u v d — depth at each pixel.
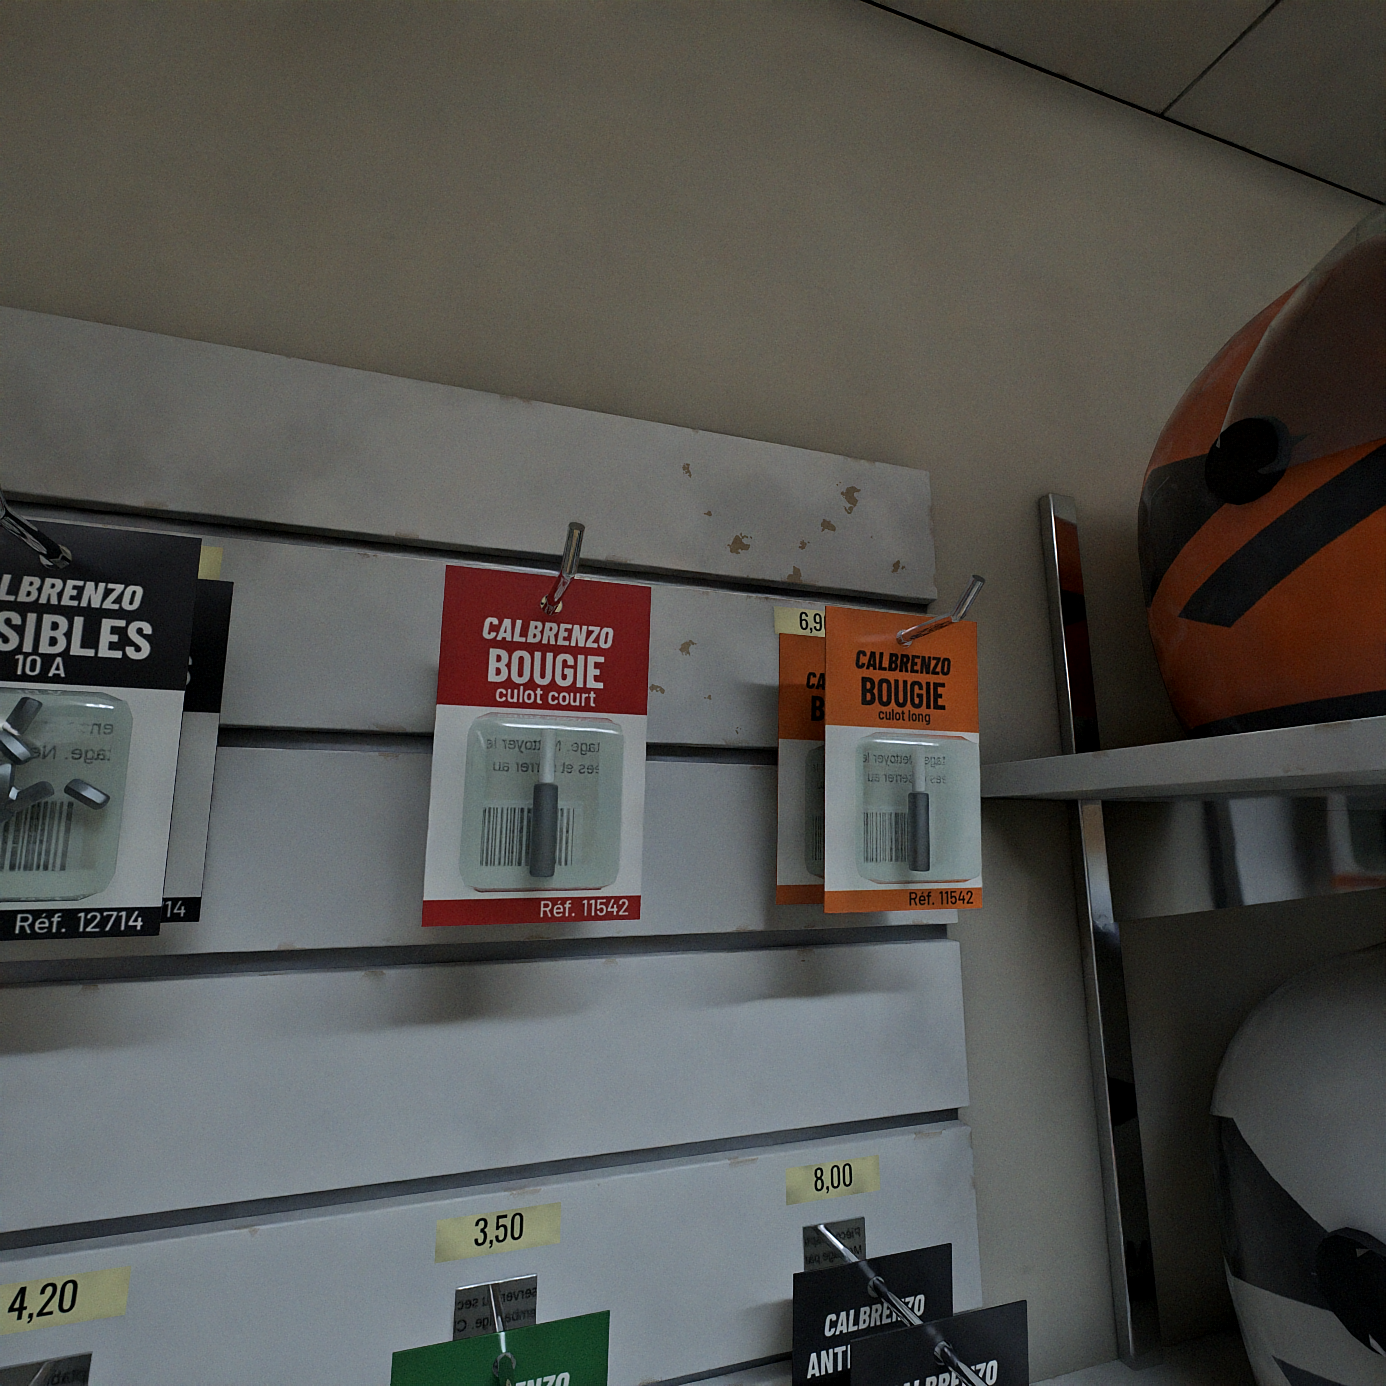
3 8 0.395
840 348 0.530
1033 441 0.573
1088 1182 0.472
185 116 0.415
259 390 0.382
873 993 0.428
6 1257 0.296
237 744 0.360
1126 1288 0.454
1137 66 0.652
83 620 0.264
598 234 0.485
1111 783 0.394
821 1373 0.345
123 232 0.394
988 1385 0.289
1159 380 0.632
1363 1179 0.307
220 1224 0.321
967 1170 0.426
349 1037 0.343
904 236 0.569
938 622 0.341
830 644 0.356
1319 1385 0.319
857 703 0.358
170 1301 0.306
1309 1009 0.368
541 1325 0.310
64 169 0.390
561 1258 0.353
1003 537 0.546
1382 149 0.730
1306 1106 0.339
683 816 0.411
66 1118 0.306
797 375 0.514
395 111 0.455
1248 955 0.547
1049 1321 0.447
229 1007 0.330
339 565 0.378
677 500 0.445
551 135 0.487
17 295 0.373
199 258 0.404
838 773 0.350
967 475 0.546
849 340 0.534
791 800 0.396
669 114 0.520
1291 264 0.723
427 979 0.357
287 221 0.422
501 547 0.407
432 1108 0.348
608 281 0.481
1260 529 0.358
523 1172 0.366
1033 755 0.519
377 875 0.358
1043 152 0.638
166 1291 0.306
